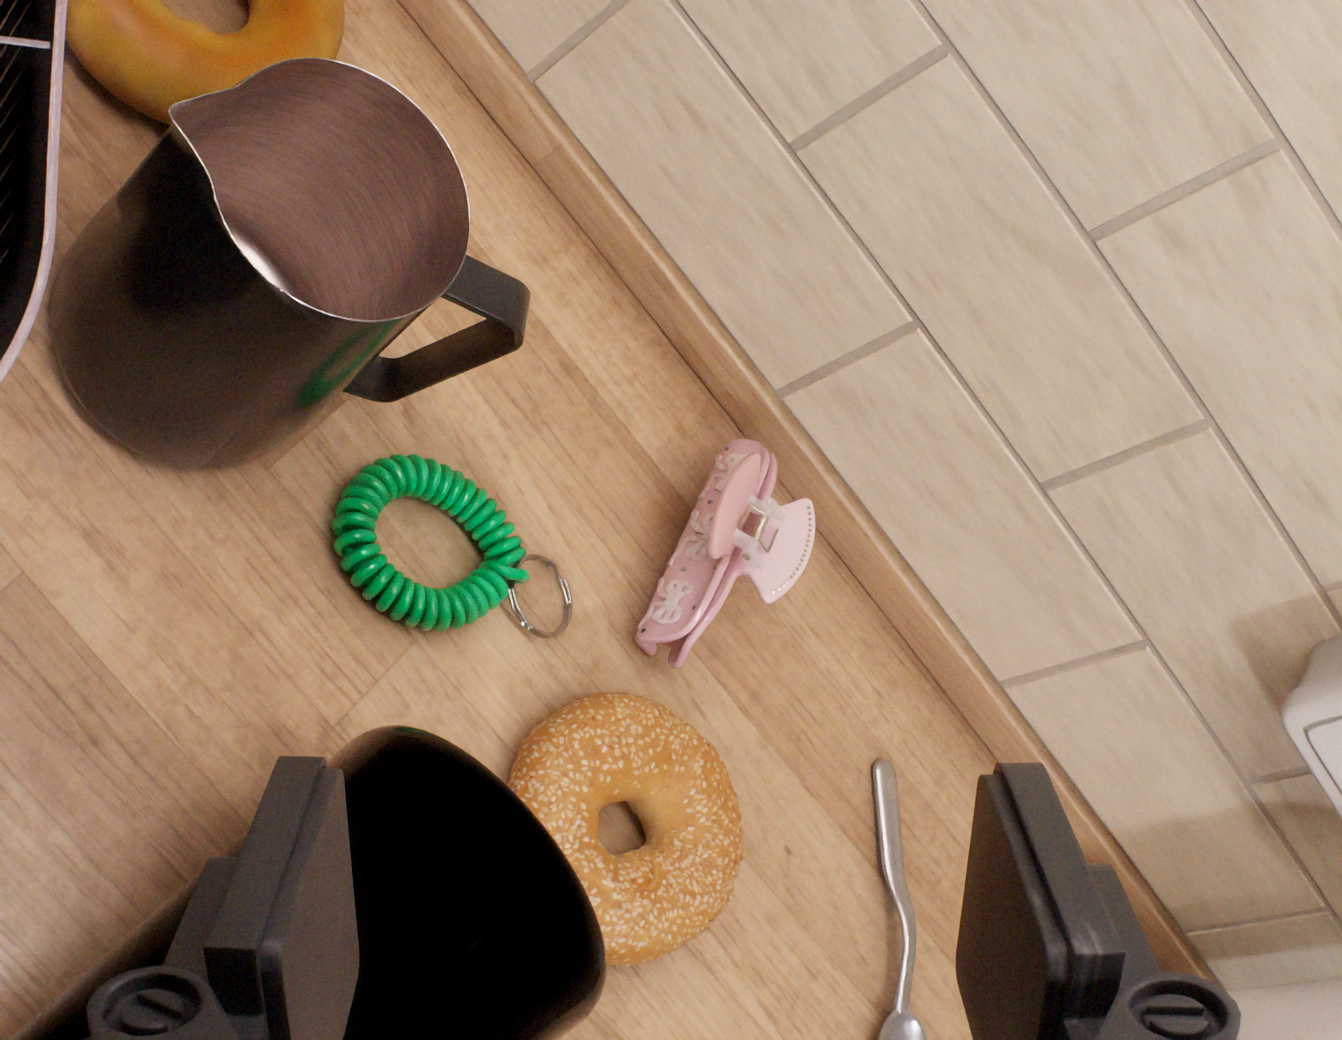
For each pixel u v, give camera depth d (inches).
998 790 7.01
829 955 22.68
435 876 15.10
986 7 18.38
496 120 23.19
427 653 20.03
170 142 15.23
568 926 15.63
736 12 20.21
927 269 21.17
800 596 24.35
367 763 16.10
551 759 19.74
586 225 23.56
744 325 23.45
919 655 25.48
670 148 22.14
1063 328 20.61
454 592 19.93
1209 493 20.95
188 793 17.53
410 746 16.15
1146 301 19.70
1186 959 26.62
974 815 7.29
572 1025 16.40
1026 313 20.78
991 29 18.53
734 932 21.75
